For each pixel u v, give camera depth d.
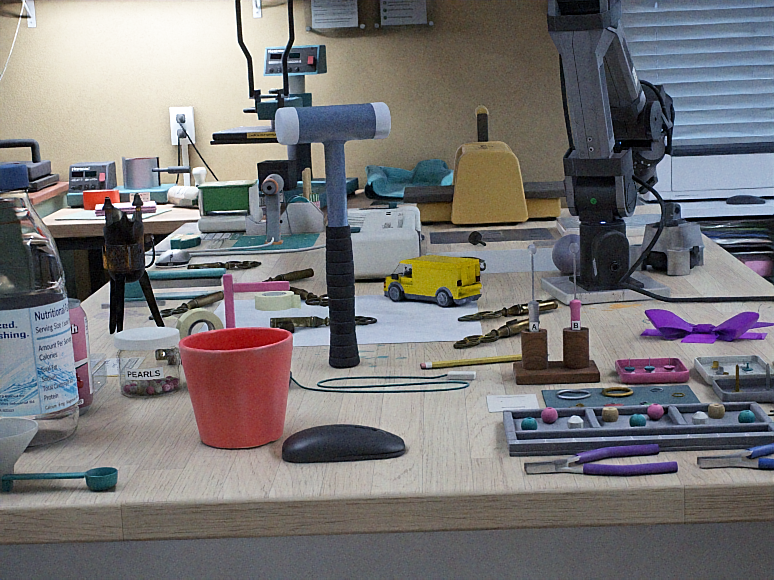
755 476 1.205
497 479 1.226
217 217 2.896
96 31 4.560
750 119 4.600
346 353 1.660
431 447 1.329
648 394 1.479
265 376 1.335
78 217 4.118
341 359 1.661
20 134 4.622
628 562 1.259
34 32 4.566
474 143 3.001
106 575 1.274
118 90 4.590
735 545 1.254
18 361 1.355
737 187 4.316
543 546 1.259
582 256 2.041
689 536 1.254
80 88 4.592
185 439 1.391
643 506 1.199
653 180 2.316
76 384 1.407
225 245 2.714
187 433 1.413
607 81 2.068
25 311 1.349
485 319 1.911
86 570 1.274
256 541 1.265
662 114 2.167
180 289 2.247
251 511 1.208
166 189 4.398
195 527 1.212
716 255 2.356
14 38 4.401
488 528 1.206
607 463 1.258
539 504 1.201
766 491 1.193
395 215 2.458
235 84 4.576
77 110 4.604
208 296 2.084
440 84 4.559
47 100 4.601
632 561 1.259
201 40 4.556
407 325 1.888
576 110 1.961
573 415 1.397
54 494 1.237
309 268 2.282
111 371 1.692
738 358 1.590
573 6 1.930
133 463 1.319
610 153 1.997
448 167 4.603
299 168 4.408
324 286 2.219
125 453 1.352
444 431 1.381
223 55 4.562
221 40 4.554
